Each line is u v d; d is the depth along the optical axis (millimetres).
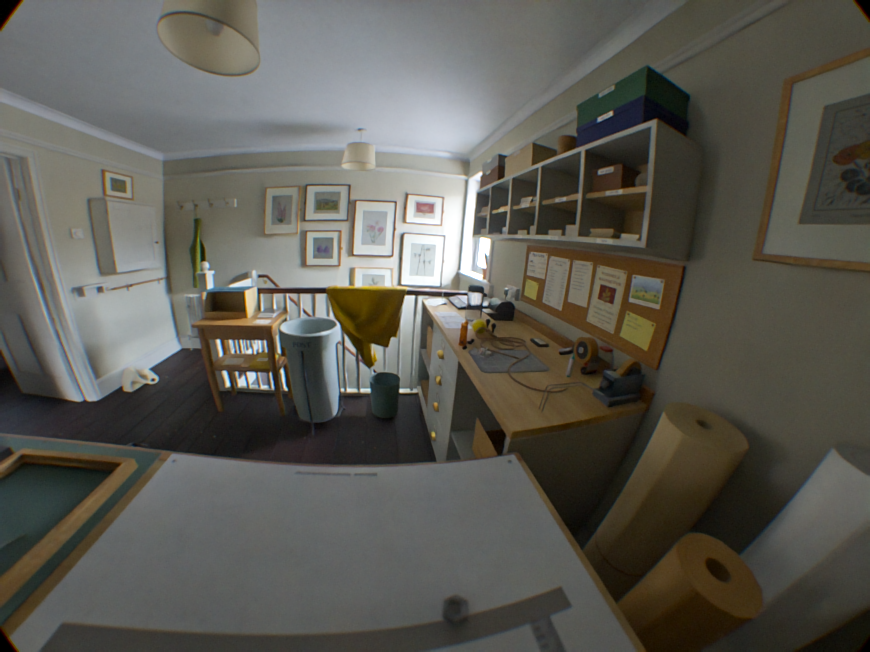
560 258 1344
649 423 790
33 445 293
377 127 2043
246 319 1695
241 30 505
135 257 1751
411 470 472
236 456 1389
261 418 1803
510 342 1289
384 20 802
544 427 686
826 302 323
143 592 176
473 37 890
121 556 199
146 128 1410
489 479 461
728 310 537
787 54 308
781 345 407
